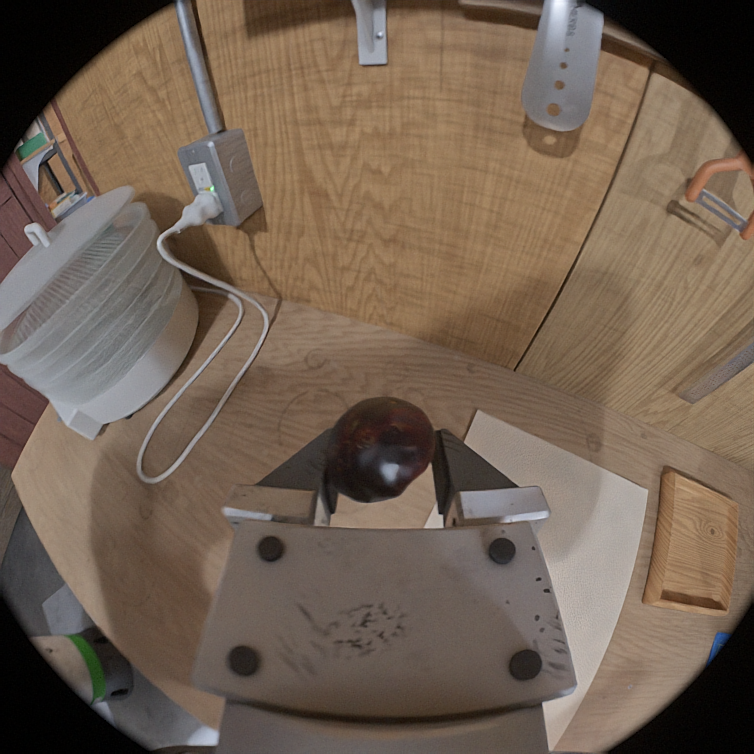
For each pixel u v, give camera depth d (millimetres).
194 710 176
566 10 58
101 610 227
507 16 91
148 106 217
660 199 145
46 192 1069
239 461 351
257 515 74
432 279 340
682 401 285
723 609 164
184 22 111
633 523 278
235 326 462
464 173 218
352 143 229
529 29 94
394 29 125
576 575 258
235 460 351
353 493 79
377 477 75
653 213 158
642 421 355
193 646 225
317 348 438
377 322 451
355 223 313
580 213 198
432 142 204
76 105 201
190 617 245
